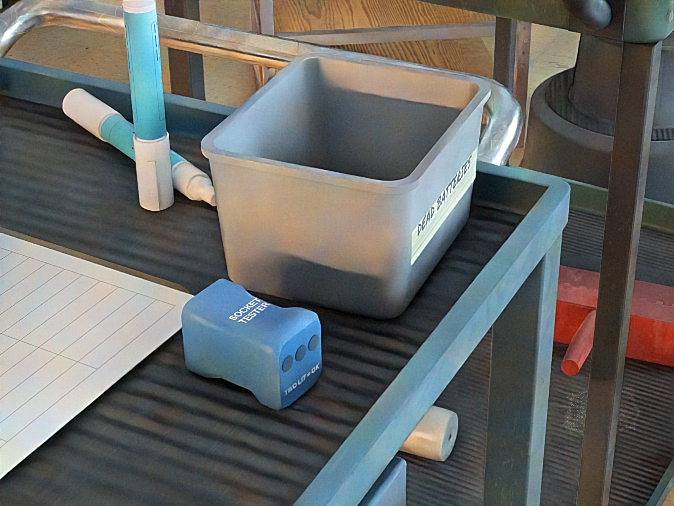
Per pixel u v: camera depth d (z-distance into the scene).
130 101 0.896
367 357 0.676
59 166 0.853
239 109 0.722
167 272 0.745
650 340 1.732
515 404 0.837
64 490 0.594
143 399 0.648
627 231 1.137
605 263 1.163
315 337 0.641
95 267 0.742
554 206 0.759
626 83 1.076
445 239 0.742
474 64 2.861
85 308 0.708
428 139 0.776
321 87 0.789
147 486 0.595
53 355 0.673
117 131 0.854
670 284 1.894
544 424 0.866
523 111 2.634
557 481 1.554
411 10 2.607
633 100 1.080
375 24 2.548
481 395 1.693
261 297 0.723
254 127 0.732
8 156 0.865
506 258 0.712
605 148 2.287
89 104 0.877
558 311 1.764
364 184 0.652
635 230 1.143
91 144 0.878
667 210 2.018
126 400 0.648
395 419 0.603
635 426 1.638
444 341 0.648
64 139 0.885
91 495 0.591
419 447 1.564
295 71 0.769
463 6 1.113
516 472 0.863
